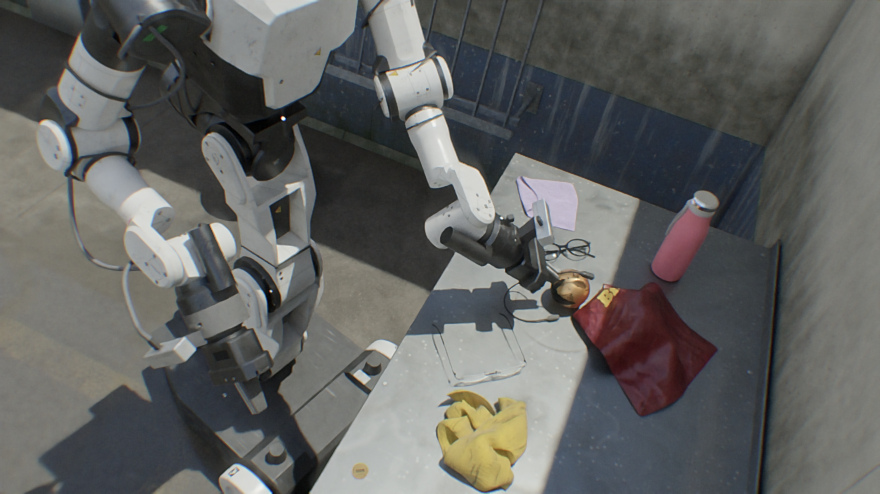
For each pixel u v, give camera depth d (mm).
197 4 911
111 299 2161
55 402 1893
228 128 1232
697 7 2004
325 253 2430
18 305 2096
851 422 921
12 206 2377
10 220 2331
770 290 1465
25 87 2849
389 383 1194
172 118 2840
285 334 1721
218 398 1789
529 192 1607
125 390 1949
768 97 2087
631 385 1251
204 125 1274
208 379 1823
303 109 1238
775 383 1260
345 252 2447
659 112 2265
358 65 2309
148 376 1991
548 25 2228
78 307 2123
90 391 1931
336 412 1785
